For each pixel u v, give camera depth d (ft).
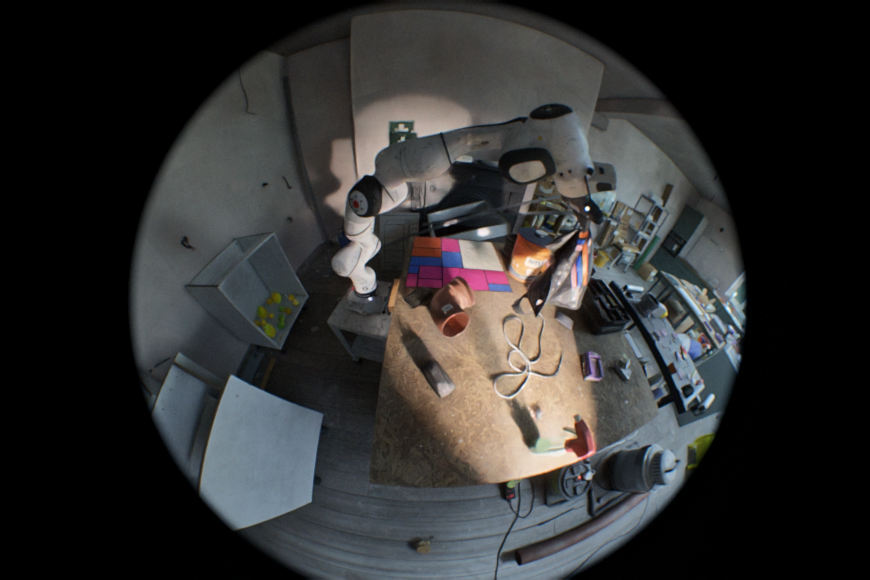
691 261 6.517
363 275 2.410
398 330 2.110
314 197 6.088
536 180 0.876
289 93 2.814
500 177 4.832
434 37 1.779
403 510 2.090
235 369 3.220
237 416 1.052
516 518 1.911
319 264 6.834
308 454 2.080
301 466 1.803
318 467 2.407
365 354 3.666
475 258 3.253
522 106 3.189
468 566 1.228
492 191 5.338
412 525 1.881
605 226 8.722
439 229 6.511
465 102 3.296
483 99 3.186
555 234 5.896
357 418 3.300
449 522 1.957
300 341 4.390
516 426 1.422
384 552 1.390
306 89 2.912
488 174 4.805
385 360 1.838
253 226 3.747
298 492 1.482
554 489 2.182
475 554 1.426
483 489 2.437
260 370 3.563
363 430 3.142
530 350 2.016
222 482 0.525
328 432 2.971
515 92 2.896
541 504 2.071
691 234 5.608
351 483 2.331
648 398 1.418
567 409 1.501
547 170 0.779
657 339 2.083
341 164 5.415
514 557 1.274
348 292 3.295
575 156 0.638
